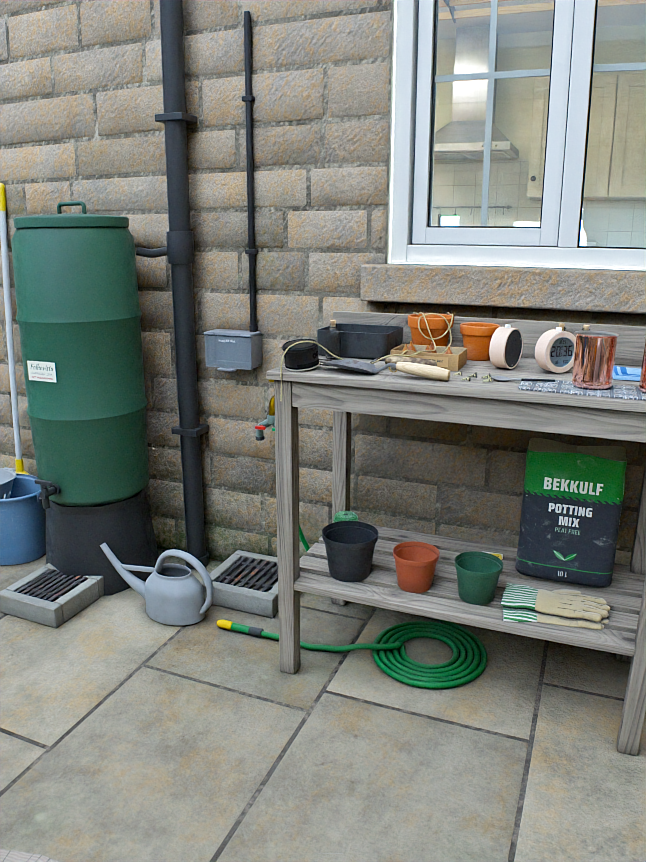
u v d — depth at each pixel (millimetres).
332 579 1789
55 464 2129
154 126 2142
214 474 2406
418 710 1702
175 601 2049
